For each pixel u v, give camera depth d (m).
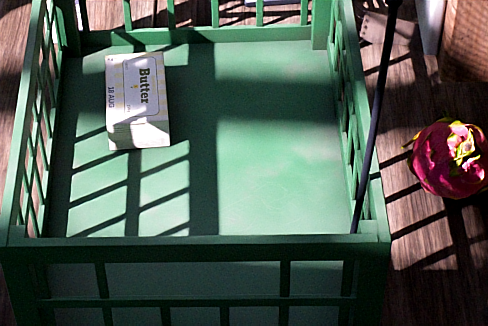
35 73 1.011
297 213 1.053
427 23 0.661
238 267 1.015
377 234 0.829
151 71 1.152
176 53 1.227
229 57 1.215
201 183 1.090
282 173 1.090
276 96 1.166
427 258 1.014
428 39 0.666
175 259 0.852
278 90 1.172
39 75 1.062
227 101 1.167
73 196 1.093
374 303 0.878
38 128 1.044
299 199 1.065
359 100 0.928
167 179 1.098
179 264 1.023
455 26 0.639
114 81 1.146
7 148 1.157
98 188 1.098
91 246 0.846
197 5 1.288
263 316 0.975
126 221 1.065
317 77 1.181
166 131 1.112
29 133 0.994
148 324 0.980
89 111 1.175
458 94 1.153
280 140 1.121
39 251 0.854
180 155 1.119
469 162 0.978
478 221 1.038
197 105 1.167
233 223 1.052
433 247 1.022
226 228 1.048
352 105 1.007
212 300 0.887
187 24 1.267
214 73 1.199
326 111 1.144
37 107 1.058
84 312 0.995
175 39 1.233
